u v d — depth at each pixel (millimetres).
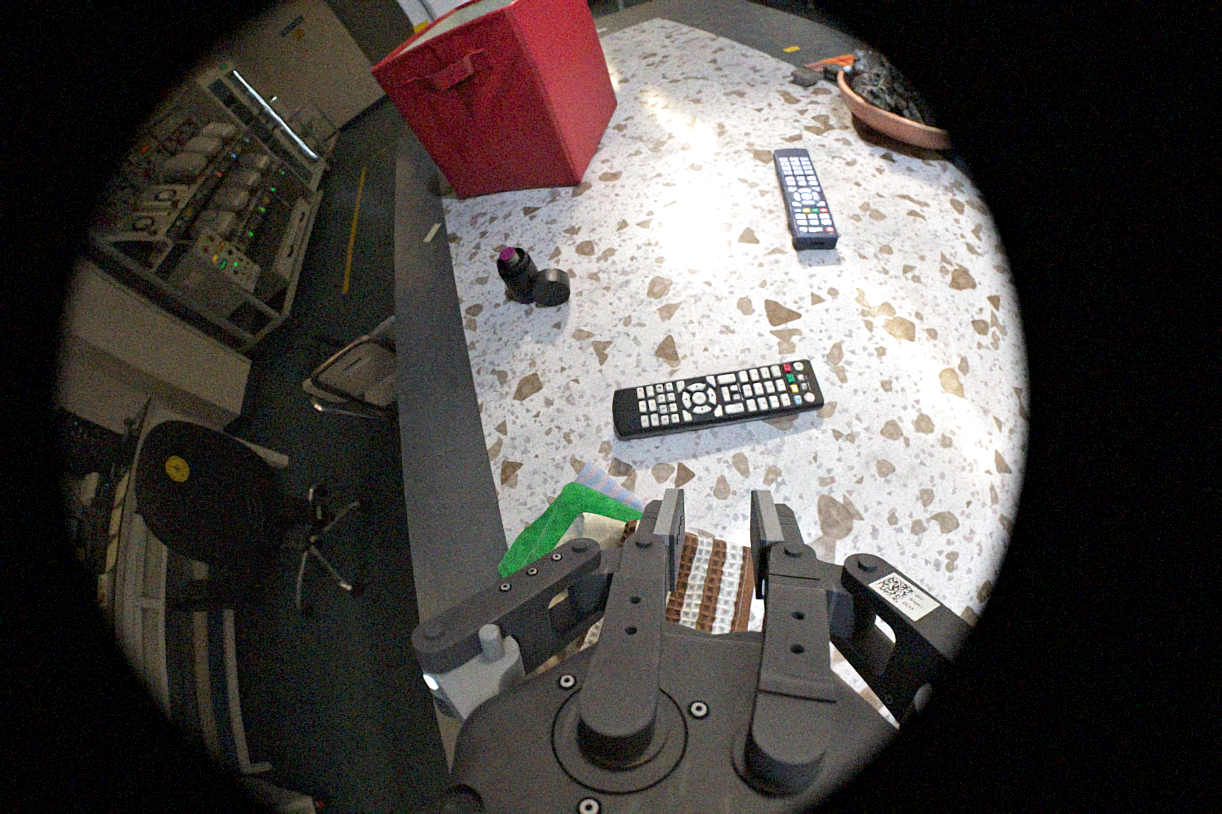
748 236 396
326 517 1286
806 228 347
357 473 1670
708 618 261
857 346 301
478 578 362
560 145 489
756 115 476
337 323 2304
